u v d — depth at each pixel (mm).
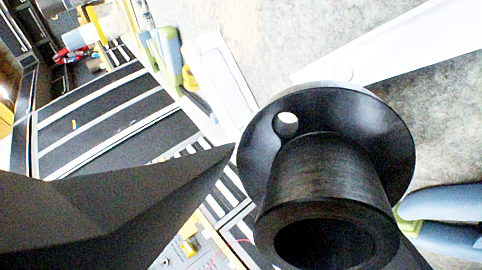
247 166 79
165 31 260
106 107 1707
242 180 84
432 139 90
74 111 1676
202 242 1467
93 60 2808
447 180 91
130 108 1696
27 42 2145
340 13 97
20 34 2003
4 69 2345
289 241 56
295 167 51
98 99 1783
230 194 1187
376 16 83
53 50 2696
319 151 53
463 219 72
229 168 1302
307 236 61
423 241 101
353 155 51
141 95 1809
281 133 69
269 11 135
